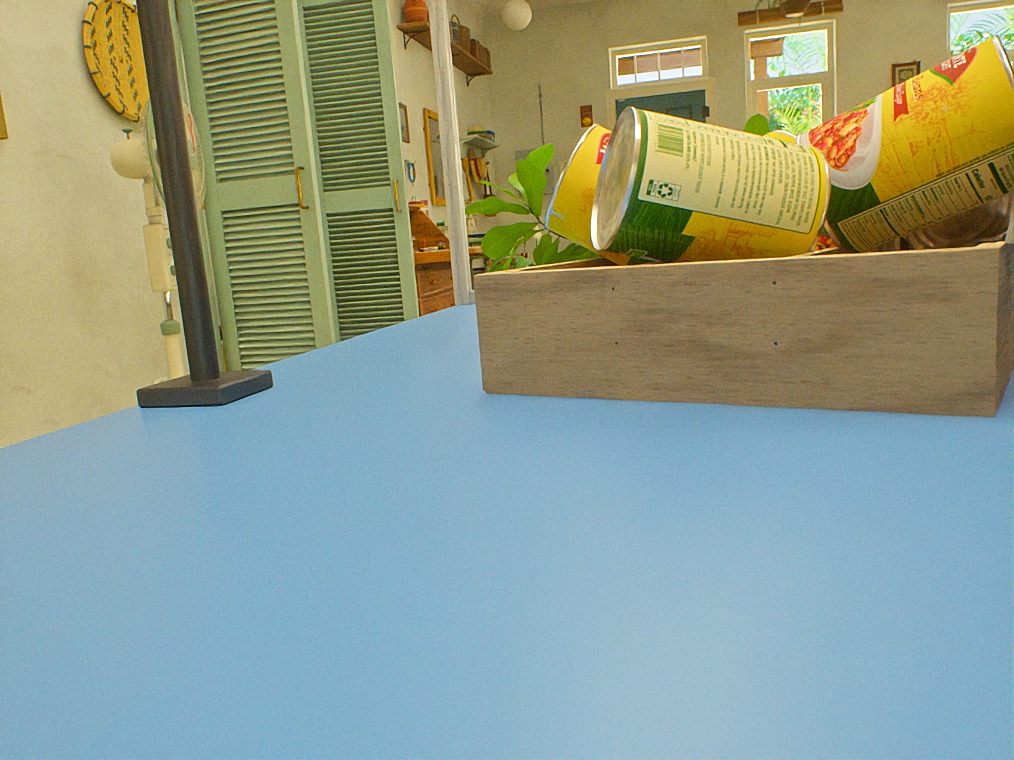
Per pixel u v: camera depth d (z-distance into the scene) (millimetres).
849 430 327
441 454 341
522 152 8381
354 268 4379
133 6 2986
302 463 344
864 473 272
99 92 2846
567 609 191
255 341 3467
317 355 704
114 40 2921
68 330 2662
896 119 416
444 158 1101
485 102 8264
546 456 324
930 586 188
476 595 203
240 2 3194
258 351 3459
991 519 224
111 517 291
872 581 193
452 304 5208
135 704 165
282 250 3351
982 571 193
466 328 824
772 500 253
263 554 242
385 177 4264
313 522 268
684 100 8039
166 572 234
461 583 210
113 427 456
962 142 400
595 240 460
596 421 377
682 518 244
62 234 2653
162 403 505
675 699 151
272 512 282
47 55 2621
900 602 181
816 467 283
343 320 4443
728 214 410
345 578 220
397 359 638
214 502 299
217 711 160
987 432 308
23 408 2472
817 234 416
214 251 3427
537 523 250
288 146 3262
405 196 4257
